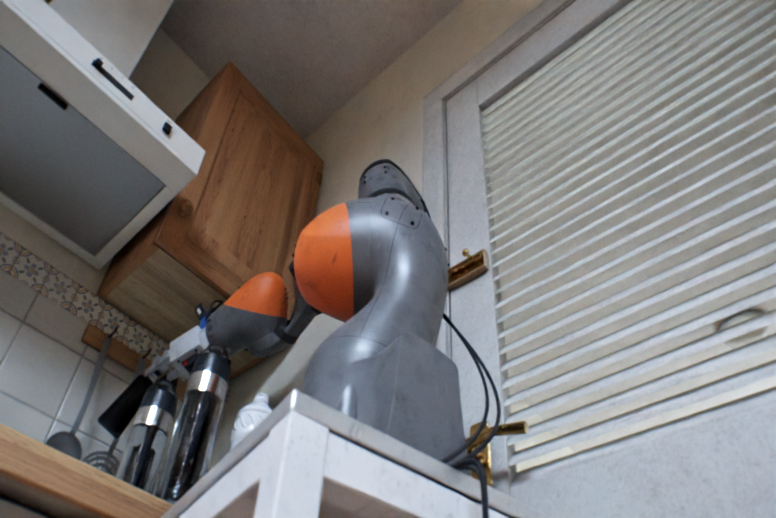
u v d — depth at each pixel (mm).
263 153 1762
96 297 1464
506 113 1422
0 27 1053
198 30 2031
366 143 1893
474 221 1292
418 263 768
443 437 589
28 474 660
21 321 1296
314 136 2264
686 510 712
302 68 2110
